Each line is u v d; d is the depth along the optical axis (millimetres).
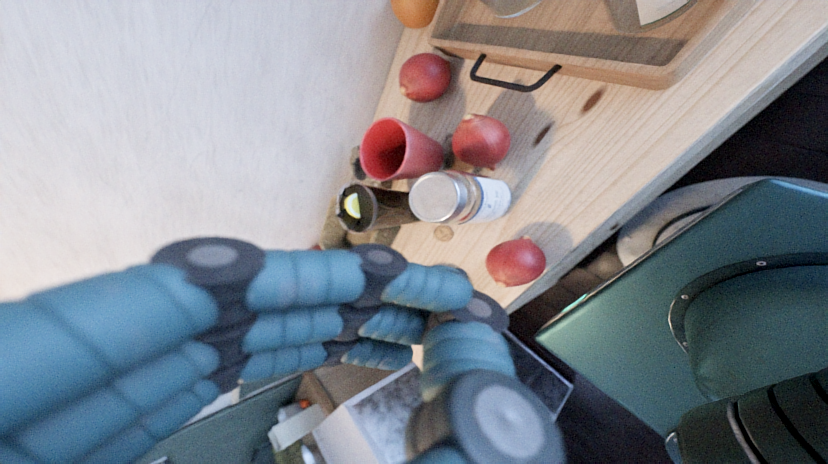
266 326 64
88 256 413
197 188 431
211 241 52
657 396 286
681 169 706
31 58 258
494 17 323
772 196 211
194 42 311
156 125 346
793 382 117
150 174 381
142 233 433
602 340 312
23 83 266
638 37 242
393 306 84
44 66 266
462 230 423
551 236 334
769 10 199
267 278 51
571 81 289
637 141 262
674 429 280
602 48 261
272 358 78
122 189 375
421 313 85
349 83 445
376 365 93
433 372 59
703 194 743
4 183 308
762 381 154
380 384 828
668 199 793
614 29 252
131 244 436
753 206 218
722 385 171
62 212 357
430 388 57
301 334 68
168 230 454
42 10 243
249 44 340
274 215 555
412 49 422
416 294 67
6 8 233
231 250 51
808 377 115
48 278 404
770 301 172
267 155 456
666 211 801
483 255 405
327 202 612
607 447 1089
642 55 243
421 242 490
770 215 213
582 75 269
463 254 430
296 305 57
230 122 390
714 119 226
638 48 244
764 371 156
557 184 318
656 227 823
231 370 70
